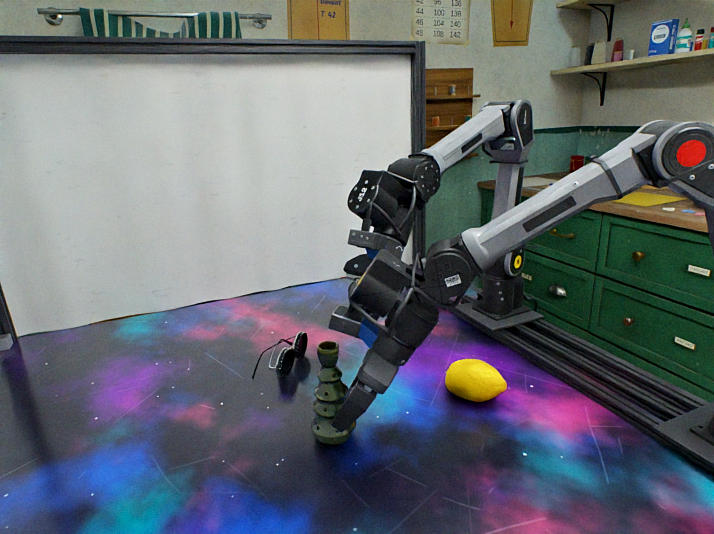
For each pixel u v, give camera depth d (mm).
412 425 703
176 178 1117
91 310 1125
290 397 789
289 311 1141
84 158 1037
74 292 1093
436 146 787
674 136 465
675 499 550
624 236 1663
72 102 999
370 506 562
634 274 1650
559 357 858
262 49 1076
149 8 1660
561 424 689
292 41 1097
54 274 1065
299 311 1138
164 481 617
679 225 1448
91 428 734
